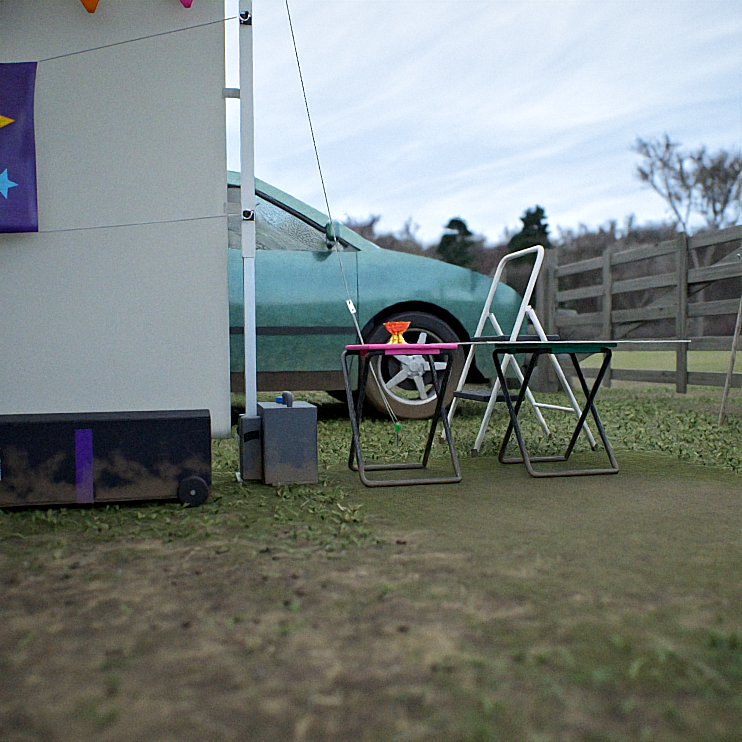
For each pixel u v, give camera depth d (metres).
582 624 1.084
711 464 2.561
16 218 2.127
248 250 2.312
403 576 1.325
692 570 1.341
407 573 1.343
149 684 0.900
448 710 0.828
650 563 1.388
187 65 2.301
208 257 2.332
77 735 0.780
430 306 4.342
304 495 2.082
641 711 0.820
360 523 1.737
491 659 0.964
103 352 2.269
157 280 2.298
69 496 1.887
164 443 1.937
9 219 2.121
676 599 1.187
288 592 1.242
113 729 0.792
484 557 1.441
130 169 2.272
